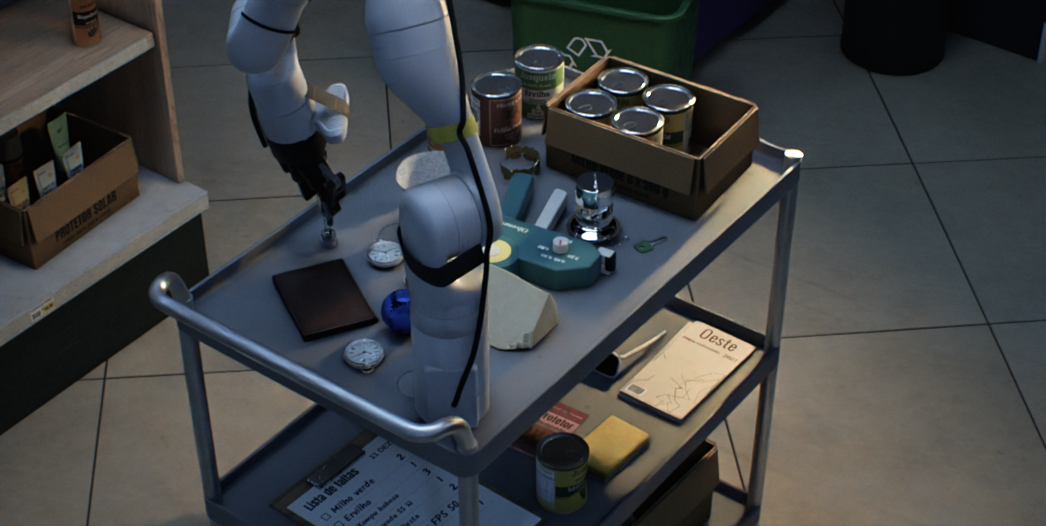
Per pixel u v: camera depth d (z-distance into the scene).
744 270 3.867
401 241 2.109
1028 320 3.733
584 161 2.608
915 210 4.045
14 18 3.502
